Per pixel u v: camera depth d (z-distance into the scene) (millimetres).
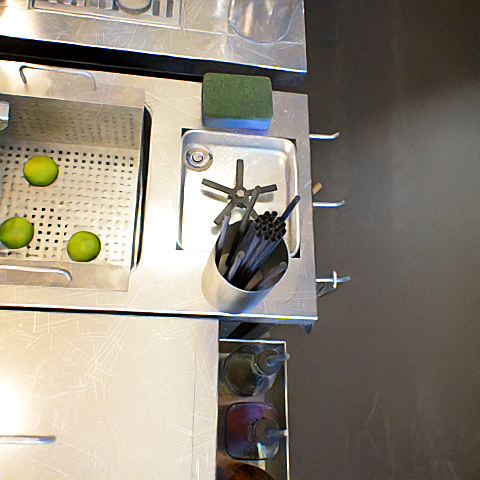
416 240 1755
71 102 684
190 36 753
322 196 1753
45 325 580
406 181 1832
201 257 638
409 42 2065
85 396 558
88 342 578
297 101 745
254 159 736
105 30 731
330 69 1949
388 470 1478
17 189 749
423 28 2105
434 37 2098
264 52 766
